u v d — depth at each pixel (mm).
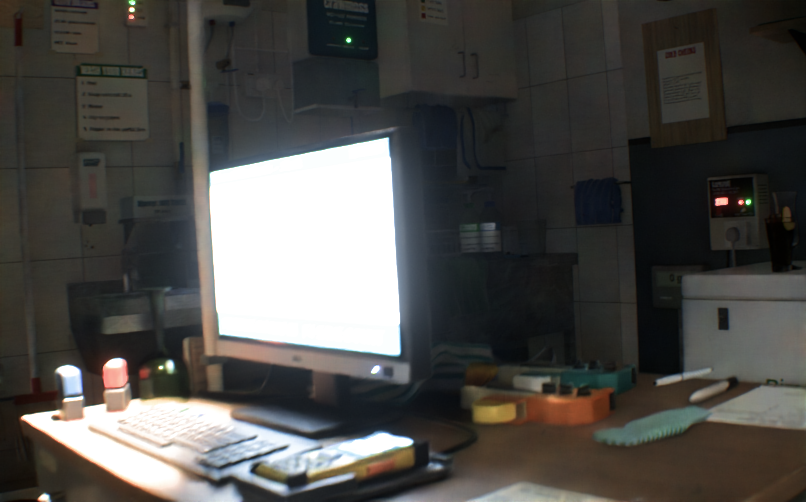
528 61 3606
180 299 2616
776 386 1155
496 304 3141
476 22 3486
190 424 1061
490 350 1272
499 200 3784
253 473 796
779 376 2127
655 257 3182
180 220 2921
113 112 2844
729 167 2920
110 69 2837
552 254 3490
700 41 2957
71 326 2724
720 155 2944
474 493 791
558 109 3498
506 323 3173
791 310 2095
